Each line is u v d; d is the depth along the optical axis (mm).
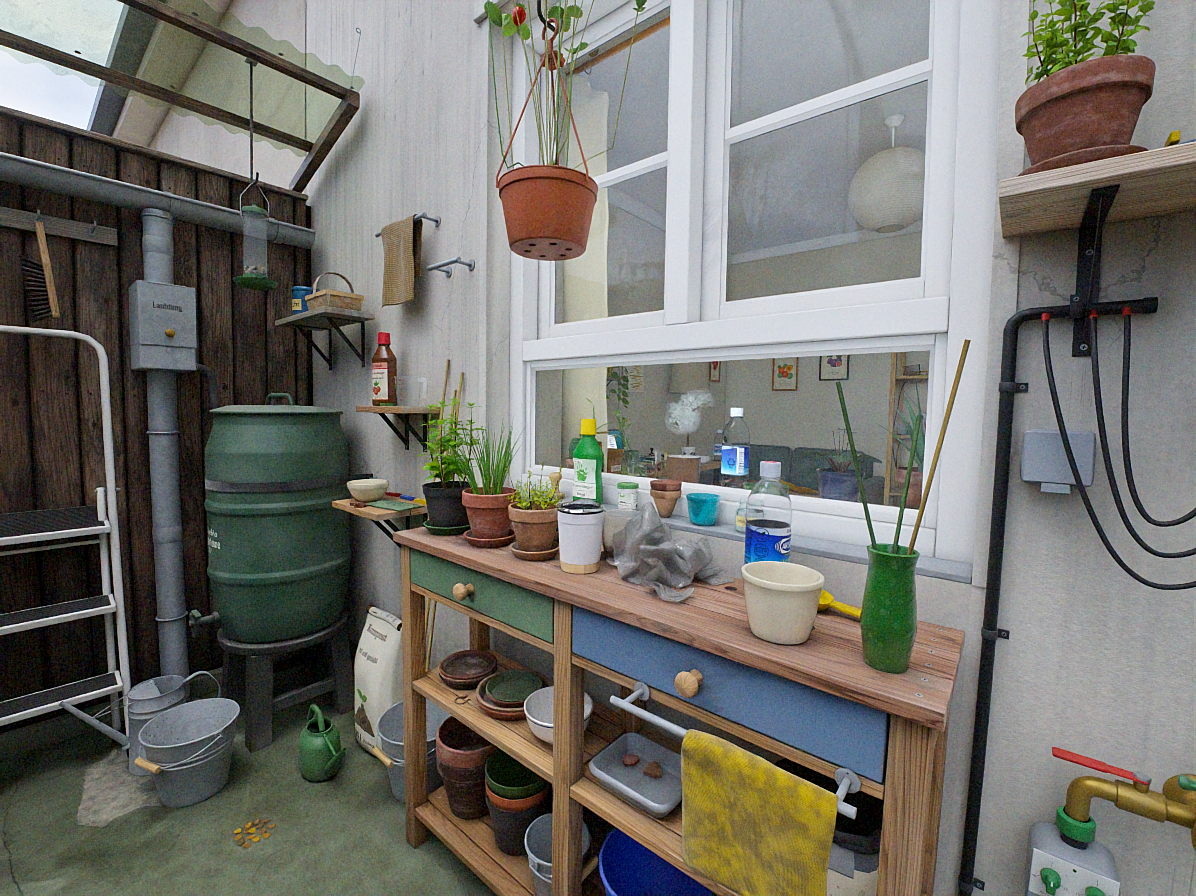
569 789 882
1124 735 614
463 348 1465
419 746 1240
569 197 851
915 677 575
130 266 1680
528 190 841
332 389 2046
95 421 1635
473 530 1107
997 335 682
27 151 1480
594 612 825
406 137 1623
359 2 1799
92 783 1416
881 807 705
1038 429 634
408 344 1658
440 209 1514
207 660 1910
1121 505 568
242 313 1939
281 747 1607
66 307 1569
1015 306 668
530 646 1329
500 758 1195
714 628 704
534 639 924
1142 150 503
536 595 913
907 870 543
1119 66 495
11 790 1372
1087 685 636
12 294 1476
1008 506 684
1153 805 558
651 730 1044
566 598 845
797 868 556
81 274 1591
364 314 1722
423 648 1235
